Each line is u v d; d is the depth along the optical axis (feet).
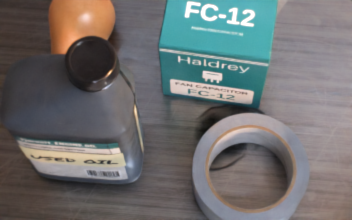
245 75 2.329
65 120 1.953
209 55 2.236
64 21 2.483
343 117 2.558
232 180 2.489
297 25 2.680
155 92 2.601
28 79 1.997
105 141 2.058
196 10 2.260
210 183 2.332
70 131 1.994
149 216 2.453
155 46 2.661
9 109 2.008
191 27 2.241
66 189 2.488
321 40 2.658
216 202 2.312
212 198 2.316
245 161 2.511
